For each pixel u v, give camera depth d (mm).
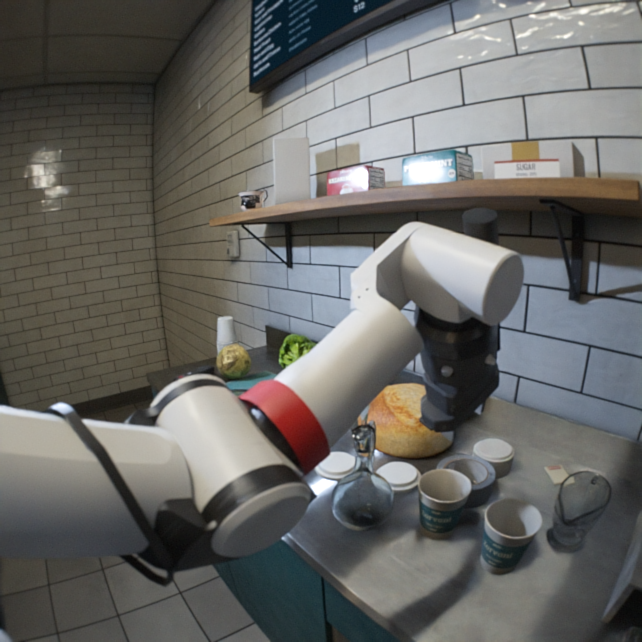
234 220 1103
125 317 2876
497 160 514
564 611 321
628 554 361
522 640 298
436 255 301
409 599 398
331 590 489
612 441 570
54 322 2468
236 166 1560
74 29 1367
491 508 445
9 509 116
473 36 618
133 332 2945
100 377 2805
